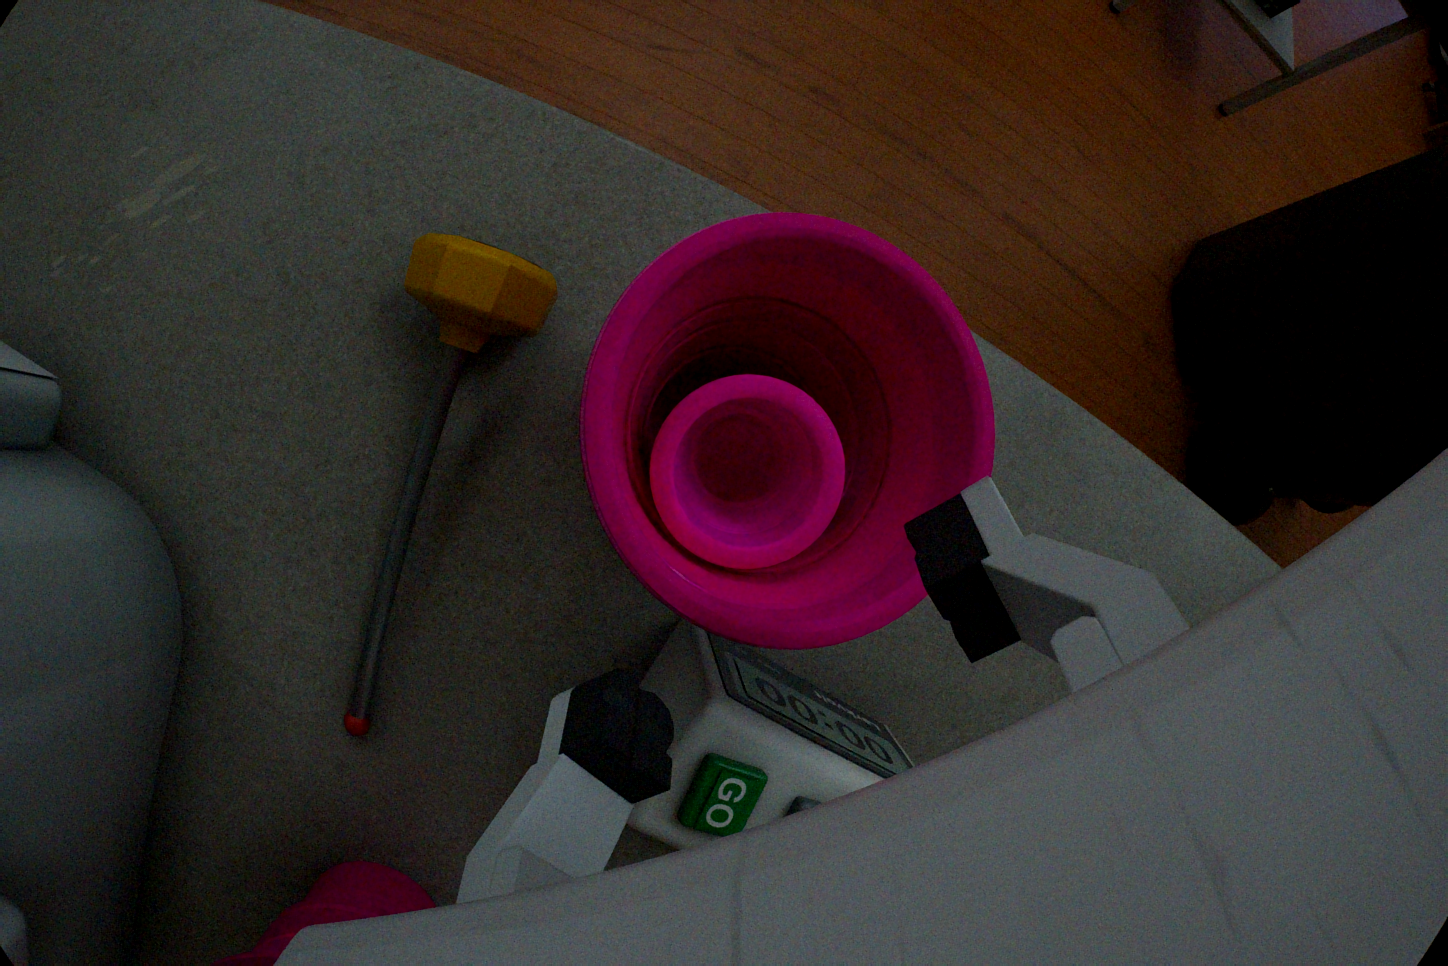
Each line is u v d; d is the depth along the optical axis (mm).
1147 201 1376
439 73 200
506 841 97
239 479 190
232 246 186
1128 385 1355
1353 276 876
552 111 210
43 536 116
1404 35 849
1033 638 89
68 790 114
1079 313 1320
